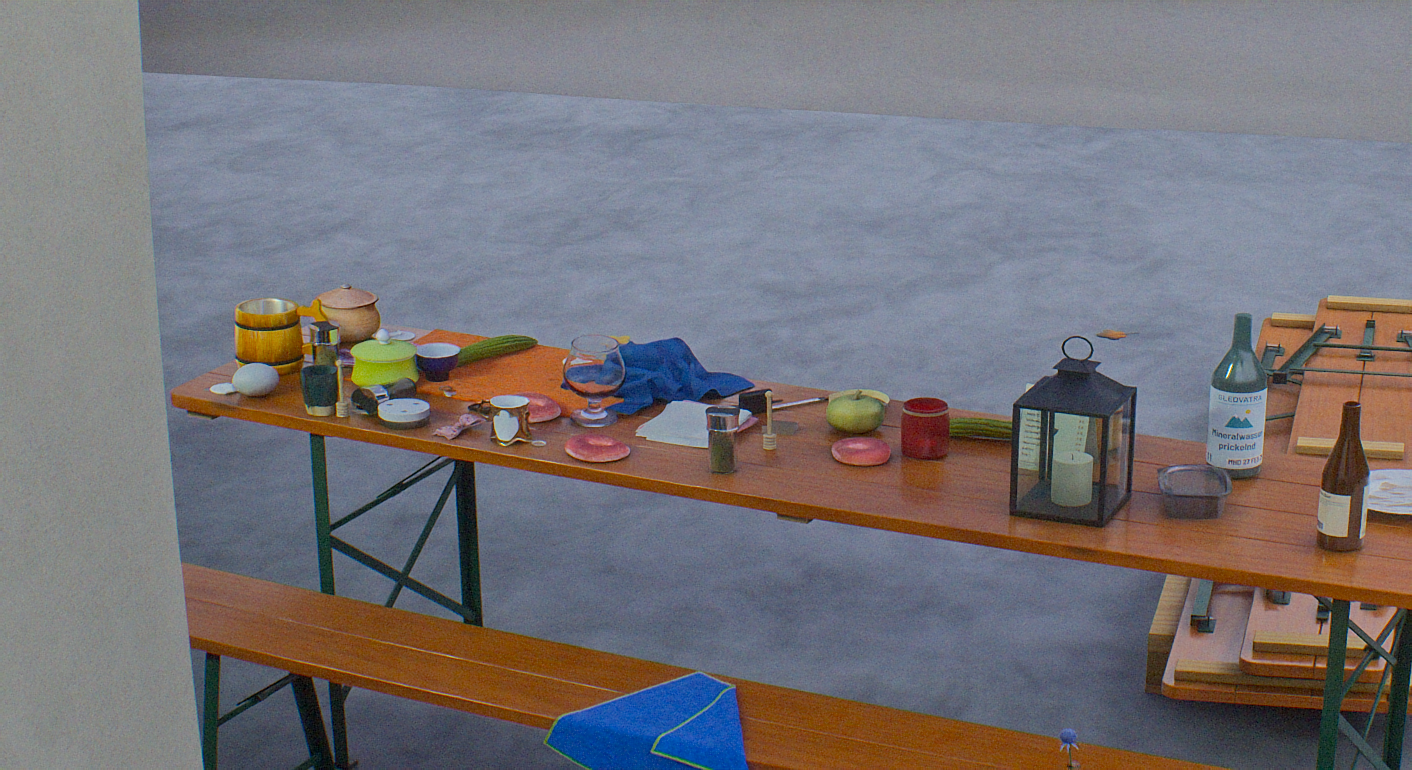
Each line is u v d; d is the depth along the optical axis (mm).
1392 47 2767
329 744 4954
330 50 2968
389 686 4280
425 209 8400
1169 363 7143
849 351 7201
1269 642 4932
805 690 5245
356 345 4815
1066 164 9050
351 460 6364
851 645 5450
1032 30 2826
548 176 8788
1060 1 2812
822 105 2878
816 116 9613
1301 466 4526
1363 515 4169
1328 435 6027
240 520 5987
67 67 2478
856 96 2869
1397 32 2765
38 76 2425
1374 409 6189
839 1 2852
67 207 2494
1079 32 2818
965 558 5890
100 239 2563
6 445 2398
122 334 2619
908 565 5849
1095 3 2807
